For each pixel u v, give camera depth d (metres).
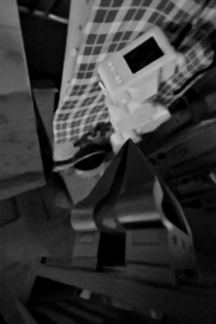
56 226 2.326
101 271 0.065
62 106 0.250
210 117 1.770
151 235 0.056
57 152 0.432
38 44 0.886
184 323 0.107
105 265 0.066
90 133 0.363
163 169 2.620
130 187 0.076
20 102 0.178
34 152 0.318
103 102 0.295
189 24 0.204
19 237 2.286
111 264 0.071
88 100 0.268
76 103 0.260
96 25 0.154
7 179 0.395
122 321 0.071
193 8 0.187
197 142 1.984
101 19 0.151
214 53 0.276
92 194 0.093
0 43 0.117
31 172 0.427
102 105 0.303
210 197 1.833
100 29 0.160
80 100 0.257
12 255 2.173
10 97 0.165
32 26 0.795
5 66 0.133
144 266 0.052
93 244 0.071
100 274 0.065
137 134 0.514
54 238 2.462
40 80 1.085
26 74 0.149
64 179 0.884
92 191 0.096
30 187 0.584
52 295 0.090
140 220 0.057
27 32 0.810
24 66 0.141
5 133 0.218
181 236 0.065
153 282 0.051
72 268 0.076
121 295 0.052
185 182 2.146
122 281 0.055
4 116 0.187
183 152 2.200
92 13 0.143
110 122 0.398
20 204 2.458
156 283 0.050
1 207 1.690
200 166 2.041
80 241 0.077
